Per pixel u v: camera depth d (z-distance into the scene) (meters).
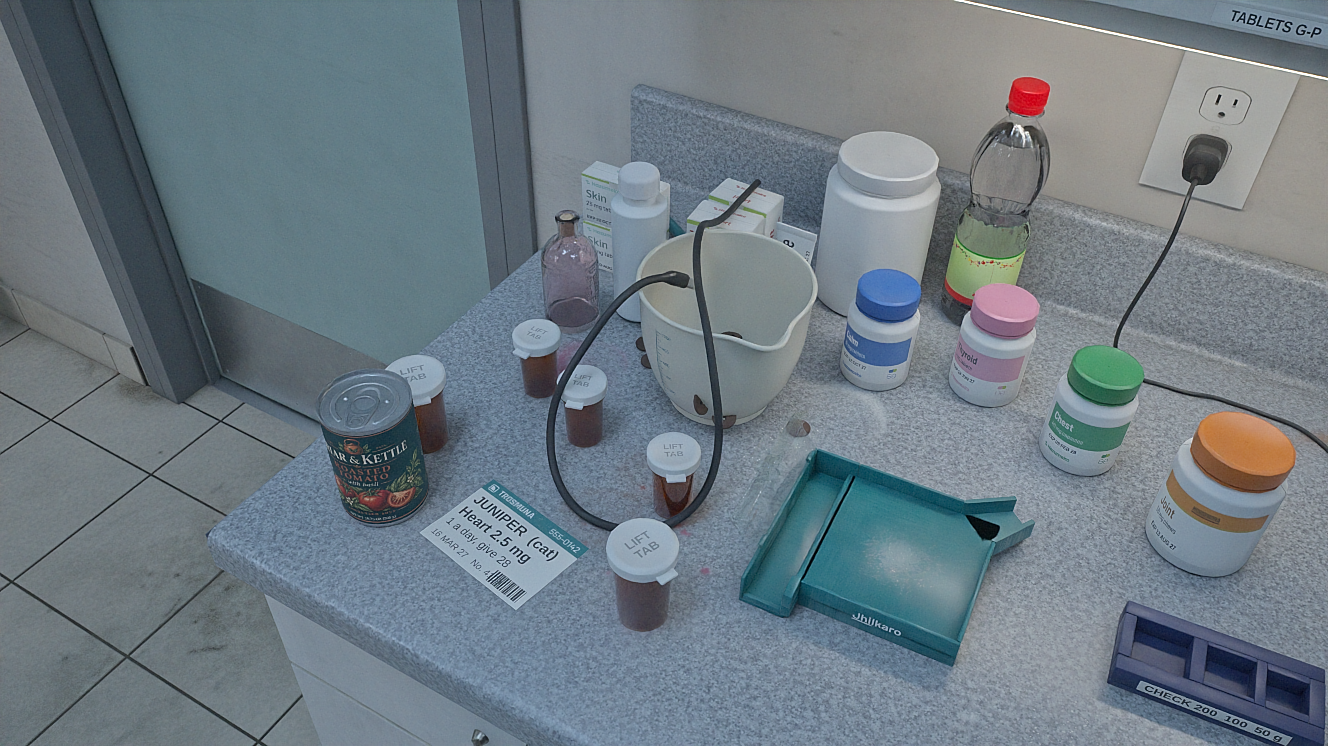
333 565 0.766
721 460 0.850
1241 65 0.826
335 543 0.782
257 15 1.535
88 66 1.771
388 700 0.857
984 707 0.685
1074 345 0.965
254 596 1.838
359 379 0.772
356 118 1.554
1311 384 0.923
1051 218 0.961
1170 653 0.712
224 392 2.231
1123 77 0.880
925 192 0.918
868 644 0.721
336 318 1.895
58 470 2.057
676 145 1.132
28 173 1.976
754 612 0.739
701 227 0.874
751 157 1.091
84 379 2.258
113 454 2.094
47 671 1.721
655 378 0.925
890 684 0.697
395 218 1.642
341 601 0.743
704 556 0.776
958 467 0.847
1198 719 0.681
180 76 1.717
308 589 0.753
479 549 0.778
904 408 0.899
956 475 0.841
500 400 0.901
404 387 0.766
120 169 1.891
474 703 0.706
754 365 0.807
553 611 0.738
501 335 0.967
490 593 0.749
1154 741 0.669
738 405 0.843
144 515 1.973
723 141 1.098
